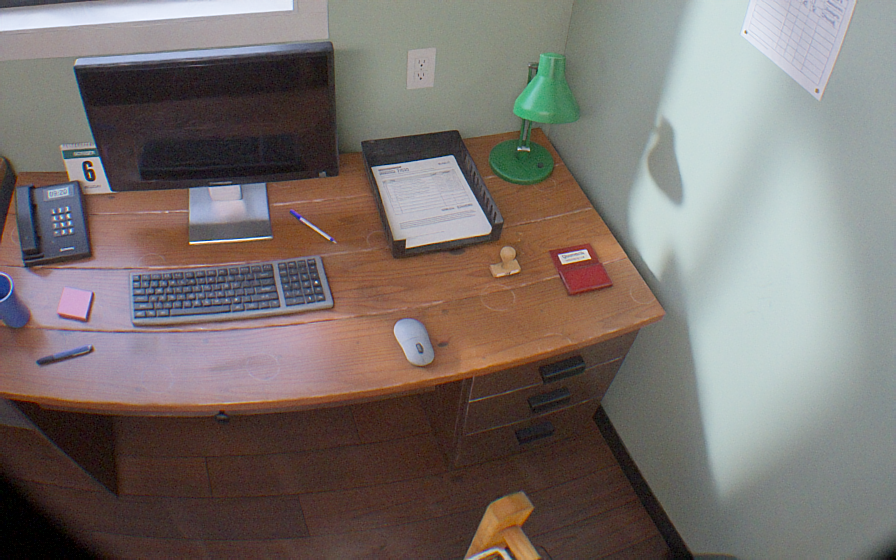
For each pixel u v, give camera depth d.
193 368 0.930
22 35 1.148
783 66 0.960
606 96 1.524
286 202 1.391
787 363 0.905
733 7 1.078
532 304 1.210
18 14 1.193
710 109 1.151
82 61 1.038
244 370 0.958
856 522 0.630
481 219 1.418
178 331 1.000
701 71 1.175
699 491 1.091
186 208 1.306
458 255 1.318
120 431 1.261
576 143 1.685
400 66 1.561
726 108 1.106
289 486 1.271
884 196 0.749
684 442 1.176
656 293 1.327
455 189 1.501
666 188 1.295
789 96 0.951
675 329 1.249
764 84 1.008
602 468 1.440
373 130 1.622
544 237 1.392
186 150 1.190
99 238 1.151
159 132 1.149
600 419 1.567
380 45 1.514
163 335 0.978
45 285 0.981
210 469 1.251
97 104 1.070
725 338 1.082
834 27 0.851
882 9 0.761
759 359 0.978
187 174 1.217
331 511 1.223
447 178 1.534
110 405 0.797
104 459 1.086
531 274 1.287
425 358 1.038
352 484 1.322
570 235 1.404
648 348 1.351
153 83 1.099
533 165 1.593
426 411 1.571
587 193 1.637
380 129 1.628
